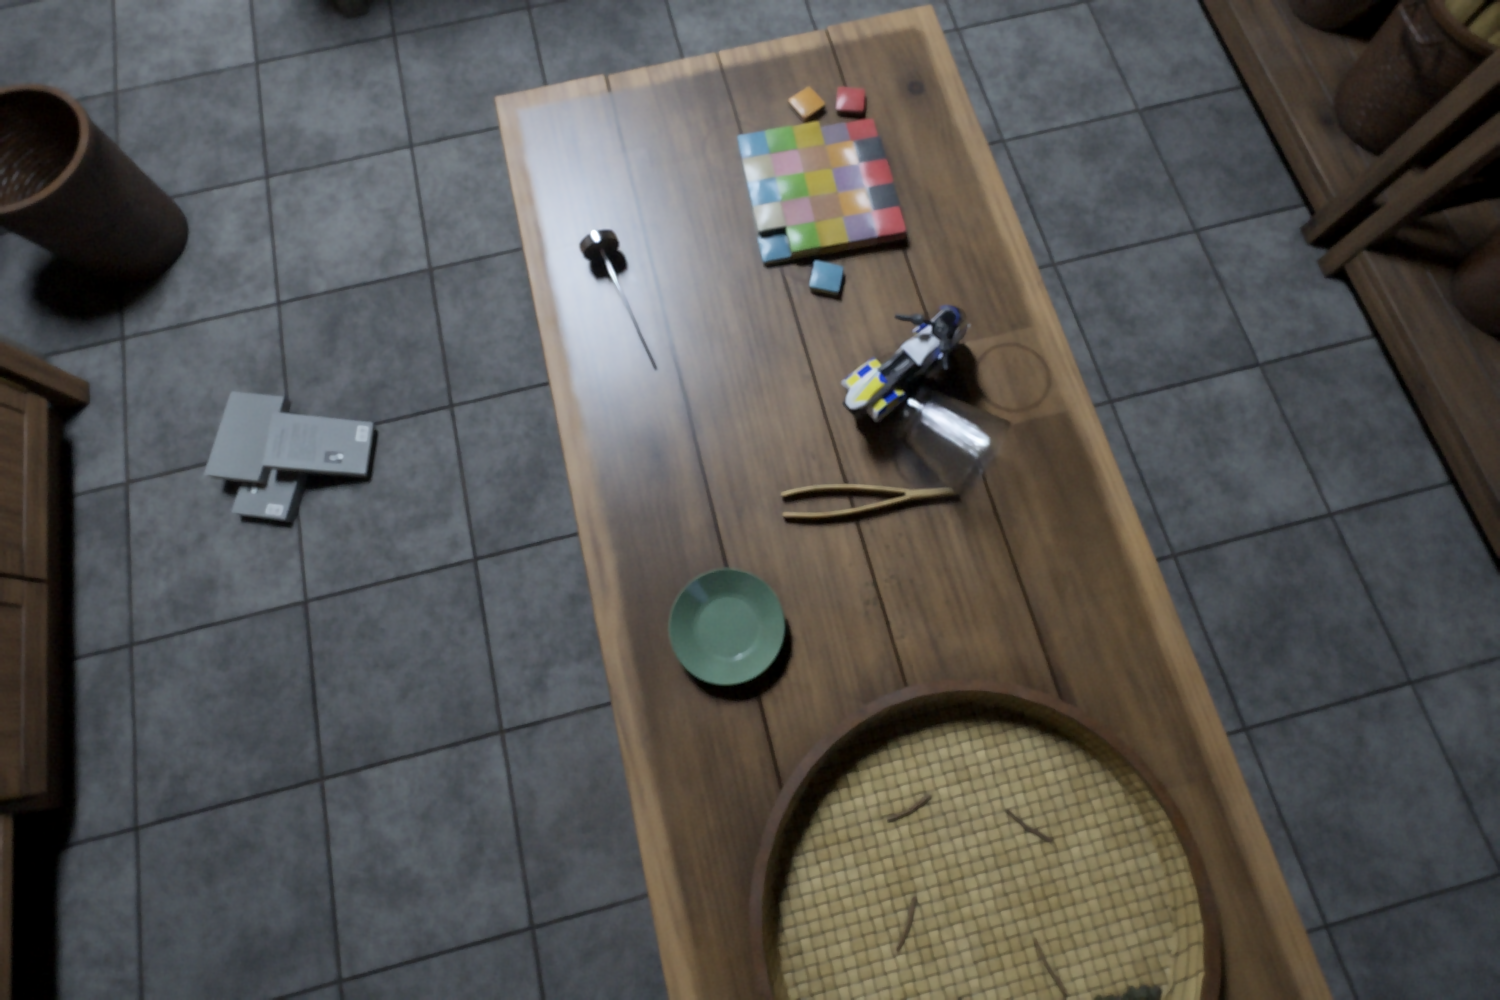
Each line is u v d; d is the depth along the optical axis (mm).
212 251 1718
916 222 873
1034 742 713
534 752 1420
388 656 1471
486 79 1843
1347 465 1559
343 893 1358
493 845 1377
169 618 1494
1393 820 1375
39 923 1348
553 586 1504
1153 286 1675
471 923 1343
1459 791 1388
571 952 1329
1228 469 1559
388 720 1438
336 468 1528
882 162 873
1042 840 690
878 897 679
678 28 1880
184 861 1374
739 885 686
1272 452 1568
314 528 1542
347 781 1409
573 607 1492
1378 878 1350
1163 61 1841
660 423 808
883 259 860
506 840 1379
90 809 1399
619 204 882
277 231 1731
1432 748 1408
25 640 1347
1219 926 674
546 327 841
